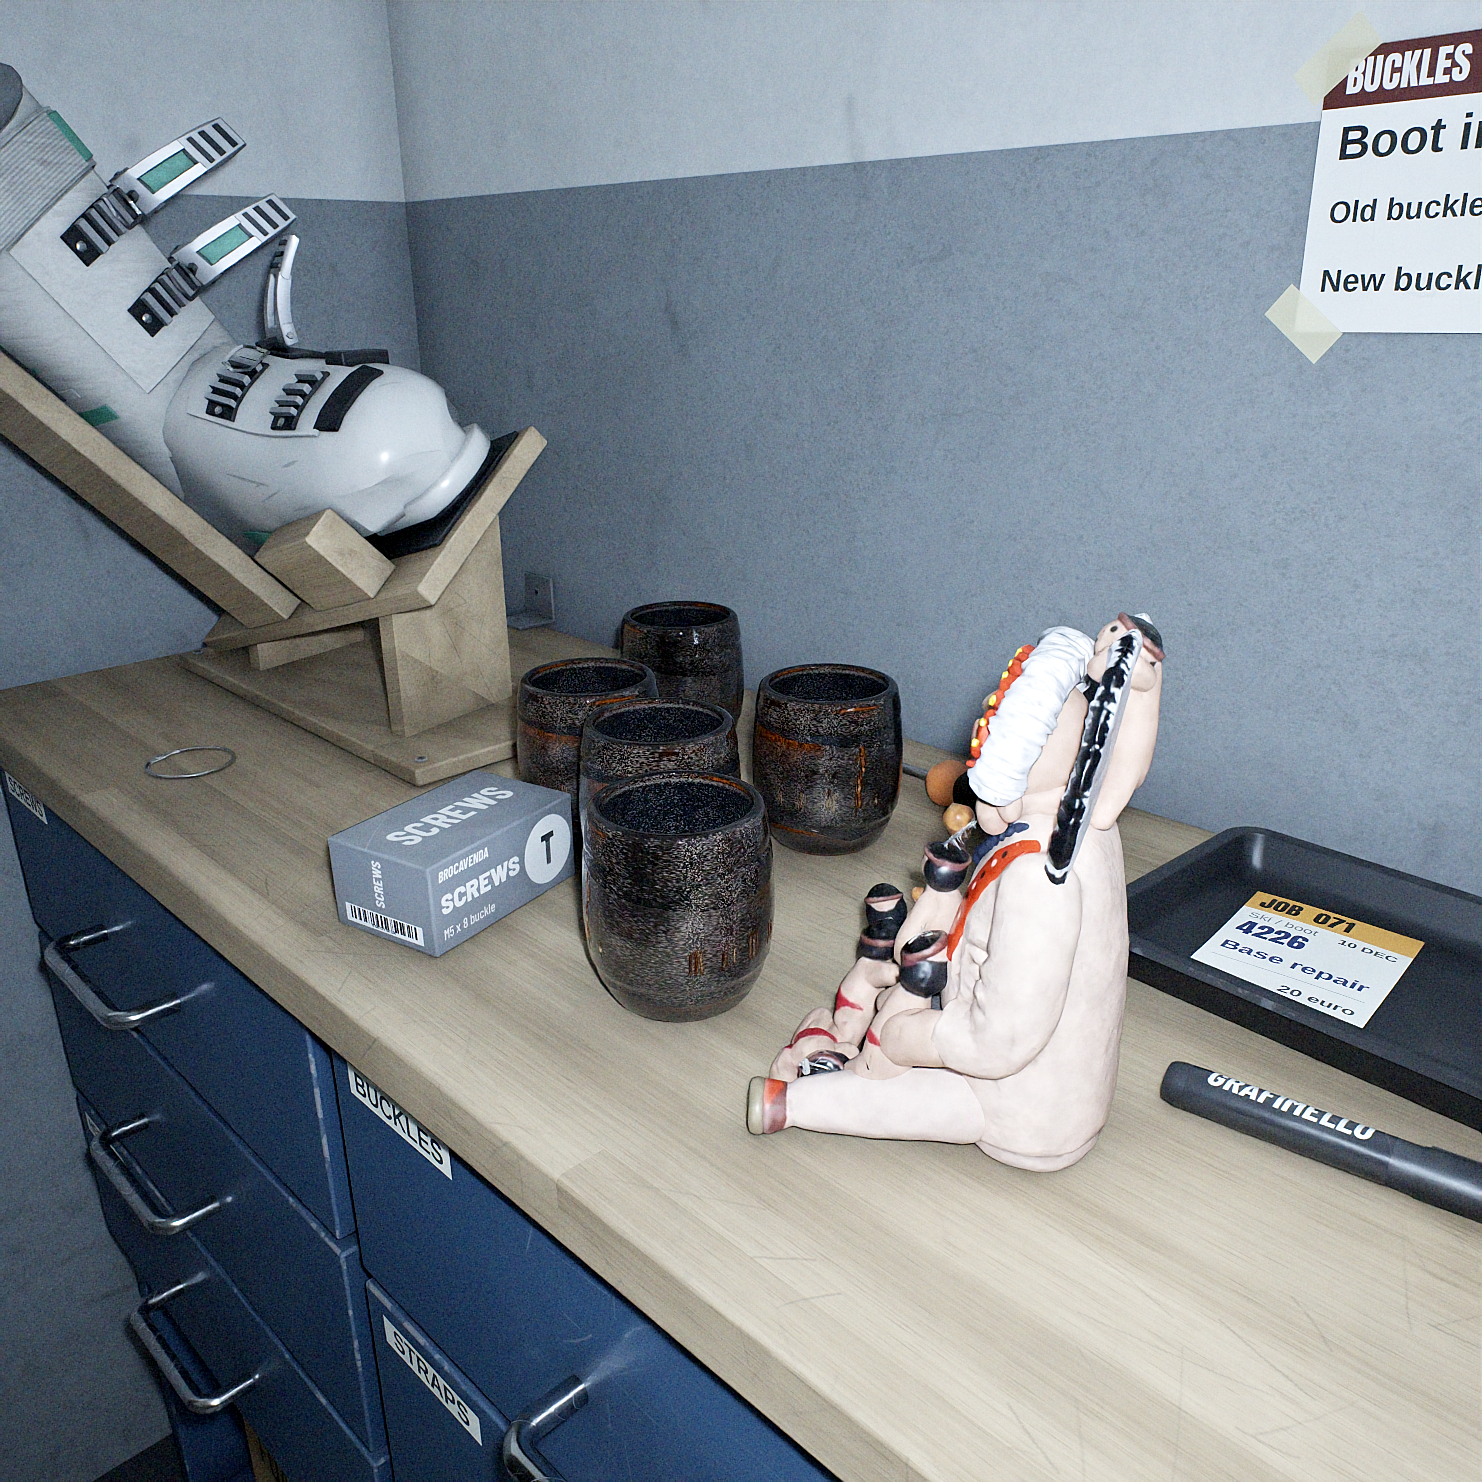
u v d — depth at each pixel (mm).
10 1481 1144
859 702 617
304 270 1058
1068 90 649
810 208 787
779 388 845
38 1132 1082
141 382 765
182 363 780
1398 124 545
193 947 690
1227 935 564
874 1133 429
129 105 937
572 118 924
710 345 881
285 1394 794
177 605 1053
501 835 581
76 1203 1122
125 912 772
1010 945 385
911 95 716
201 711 883
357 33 1041
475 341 1083
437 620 799
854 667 672
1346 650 620
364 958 560
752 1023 509
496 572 836
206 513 844
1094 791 383
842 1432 340
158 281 756
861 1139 440
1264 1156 430
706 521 931
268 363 777
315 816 709
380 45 1057
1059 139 659
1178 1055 486
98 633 1014
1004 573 753
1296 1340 356
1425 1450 322
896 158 734
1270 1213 404
